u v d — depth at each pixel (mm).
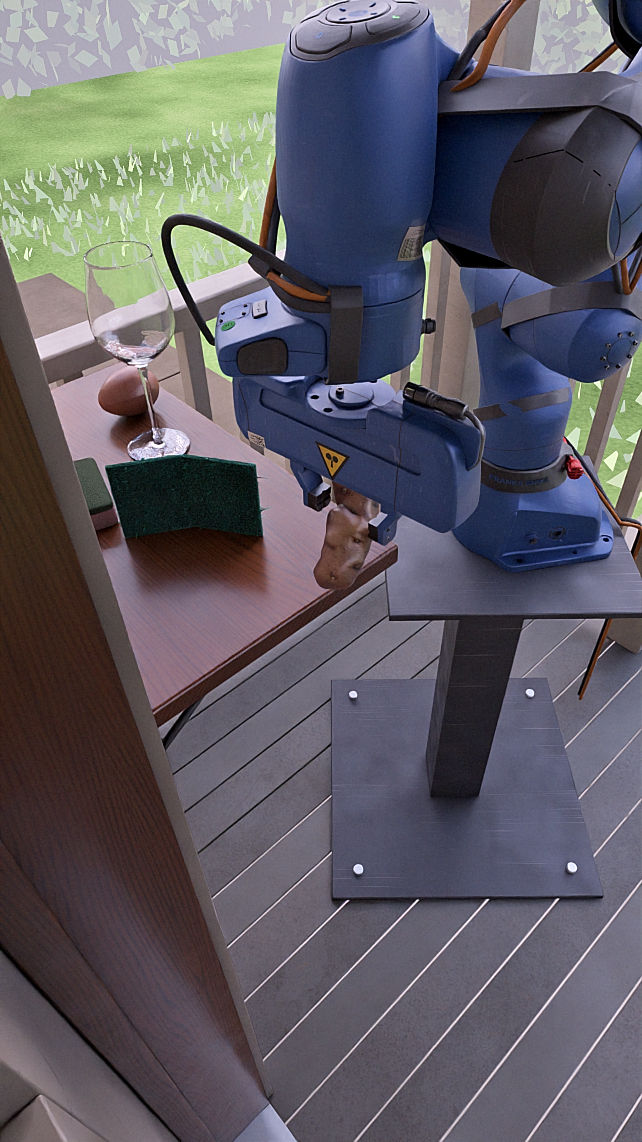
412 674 1739
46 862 424
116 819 451
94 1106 387
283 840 1453
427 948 1307
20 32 5869
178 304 1124
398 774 1538
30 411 280
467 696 1258
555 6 5464
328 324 427
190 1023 723
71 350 1032
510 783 1520
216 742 1618
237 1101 1006
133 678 403
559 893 1360
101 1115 391
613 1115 1132
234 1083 948
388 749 1581
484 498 966
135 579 730
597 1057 1186
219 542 767
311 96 356
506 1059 1186
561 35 5491
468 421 454
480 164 397
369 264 405
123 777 433
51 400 284
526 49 1327
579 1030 1213
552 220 381
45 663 344
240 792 1528
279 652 1792
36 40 5840
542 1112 1136
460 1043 1203
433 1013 1234
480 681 1228
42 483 293
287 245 427
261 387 534
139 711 421
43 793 391
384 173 372
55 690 357
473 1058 1187
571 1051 1192
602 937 1316
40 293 3273
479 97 385
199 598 710
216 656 658
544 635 1819
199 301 1137
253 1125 1125
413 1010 1238
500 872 1389
